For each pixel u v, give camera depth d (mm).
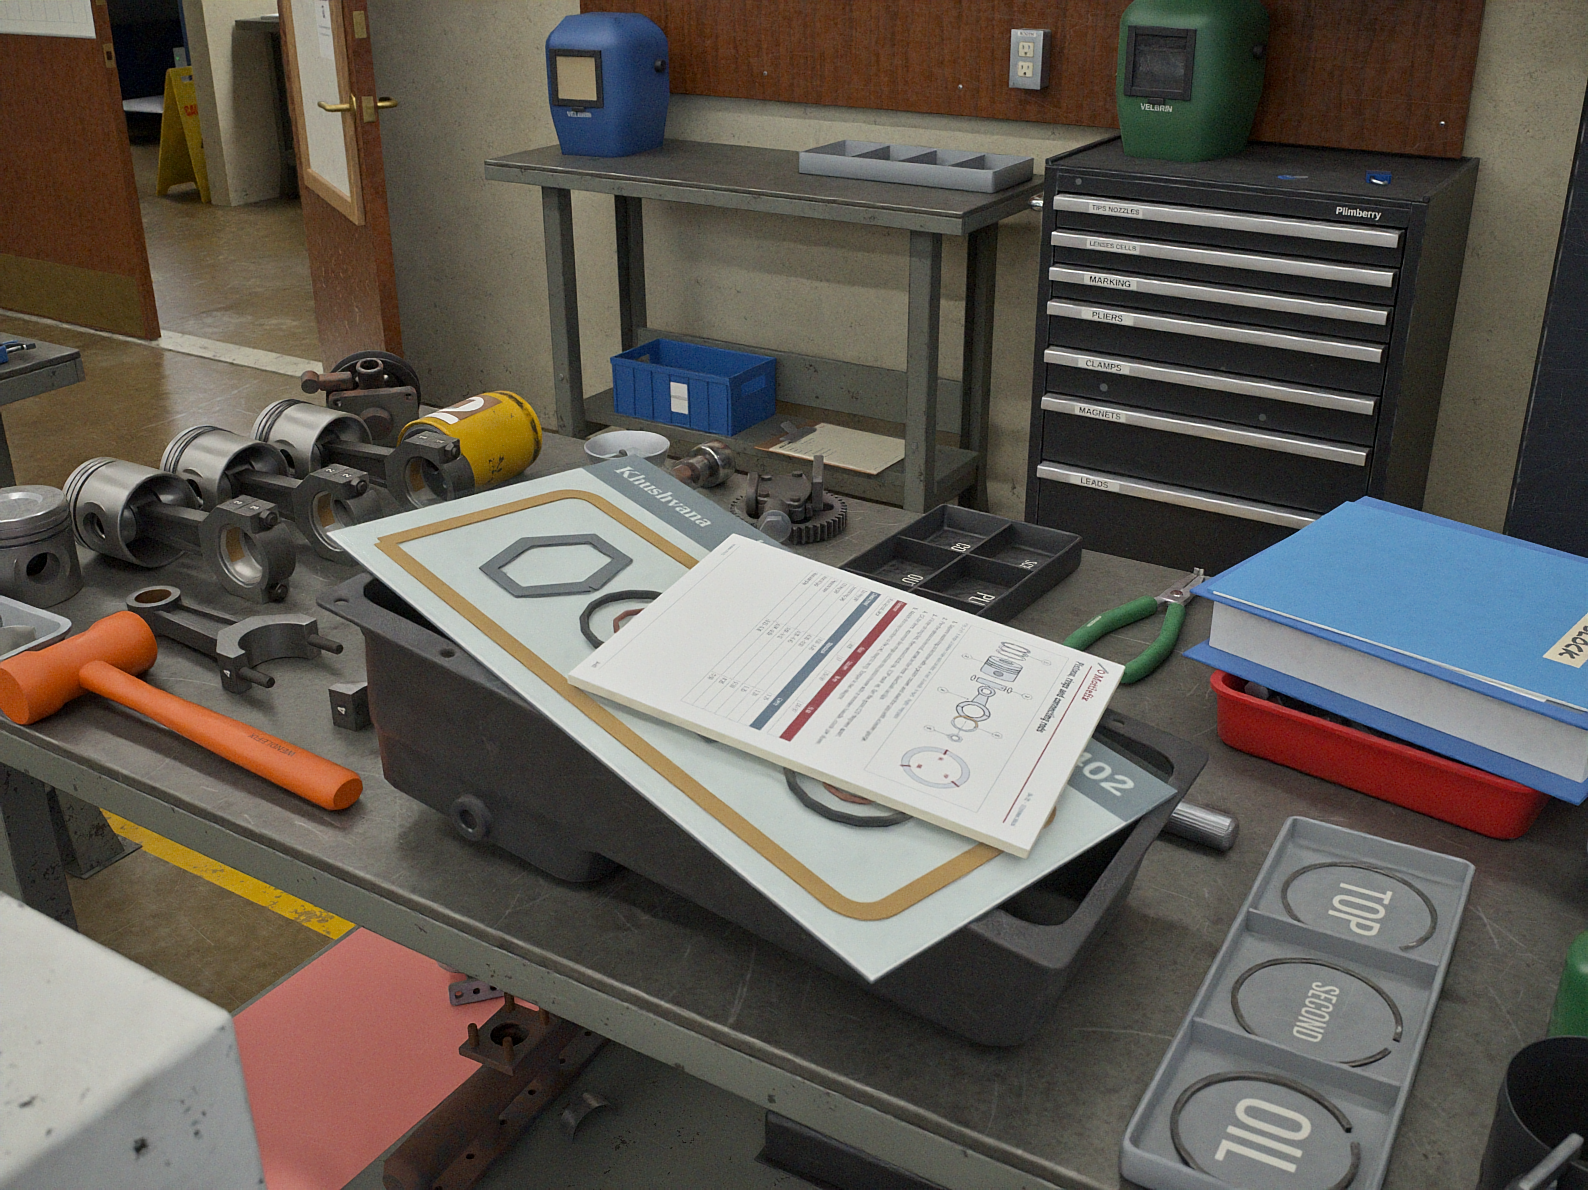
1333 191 2608
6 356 2065
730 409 3577
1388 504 1300
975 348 3467
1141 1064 840
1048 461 3071
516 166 3480
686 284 3970
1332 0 2882
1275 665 1141
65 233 5272
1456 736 1052
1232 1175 761
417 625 947
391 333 3867
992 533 1486
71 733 1167
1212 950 929
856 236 3661
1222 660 1157
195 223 7059
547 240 3606
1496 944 931
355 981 1832
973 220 2997
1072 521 3088
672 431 3674
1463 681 1015
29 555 1345
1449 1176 764
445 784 1003
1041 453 3075
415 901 980
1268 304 2700
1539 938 936
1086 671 979
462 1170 1548
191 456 1496
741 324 3925
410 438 1519
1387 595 1129
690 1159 1578
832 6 3422
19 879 1441
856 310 3733
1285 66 2969
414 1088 1669
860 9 3389
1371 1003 877
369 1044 1733
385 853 1024
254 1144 549
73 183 5152
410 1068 1698
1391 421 2688
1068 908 957
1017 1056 846
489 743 954
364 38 3583
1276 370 2764
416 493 1547
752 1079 869
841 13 3416
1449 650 1049
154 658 1244
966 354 3452
